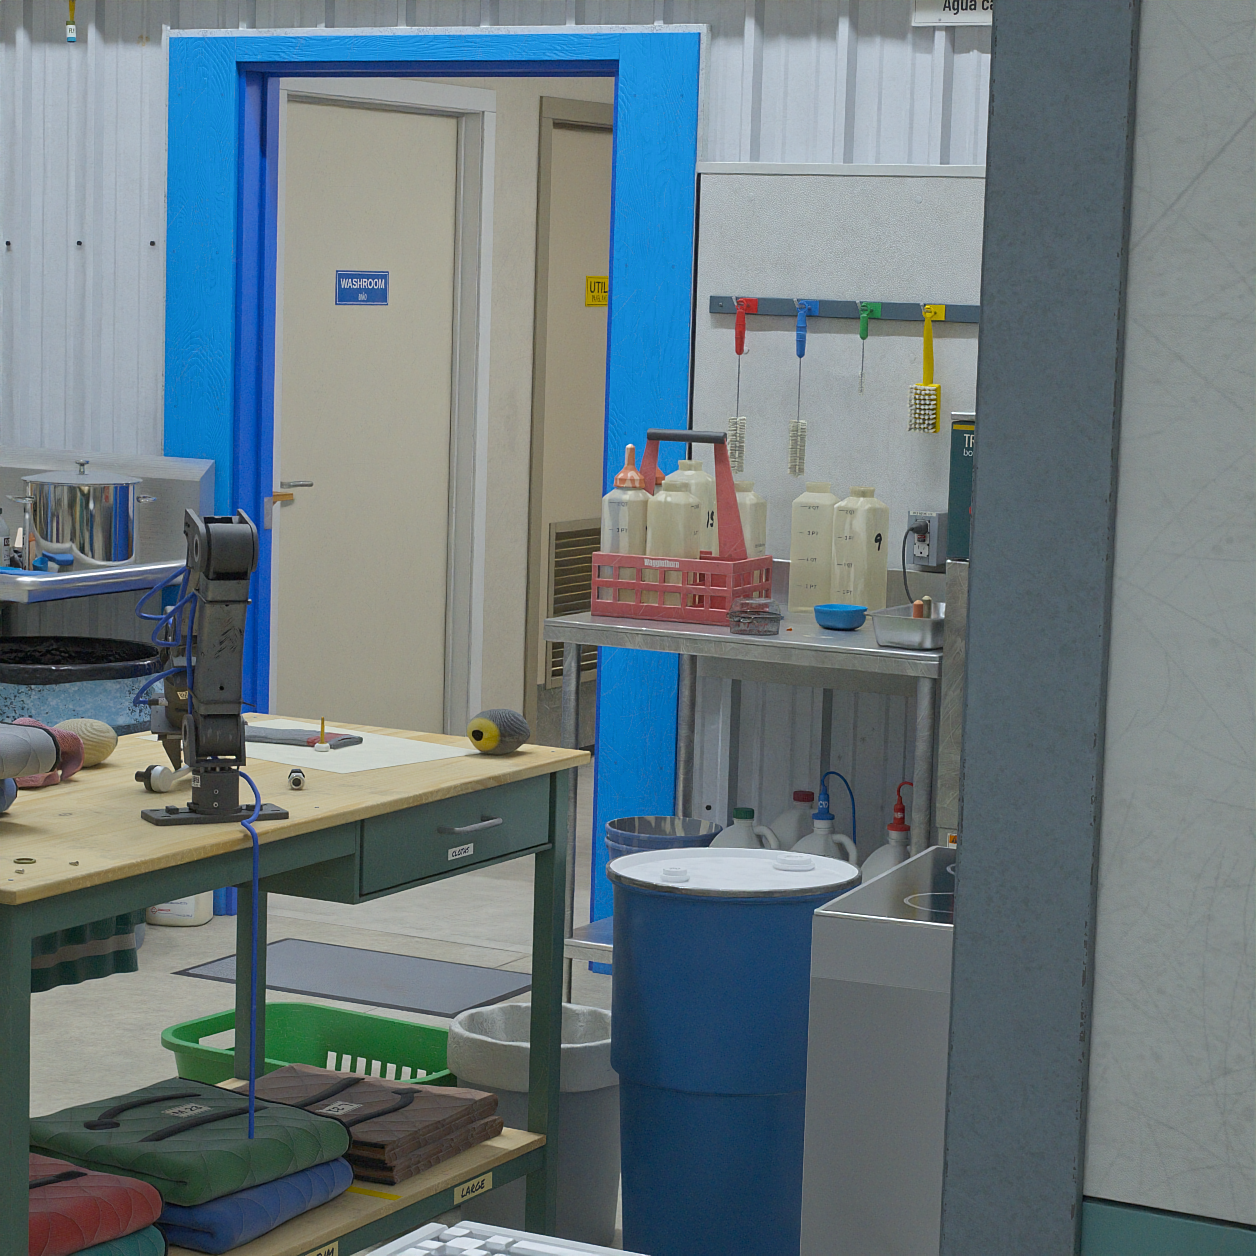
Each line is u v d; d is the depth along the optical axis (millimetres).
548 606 10345
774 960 4862
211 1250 4394
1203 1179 1453
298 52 7611
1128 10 1409
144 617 4448
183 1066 5601
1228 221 1409
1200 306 1418
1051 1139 1475
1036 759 1462
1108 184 1421
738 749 7240
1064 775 1456
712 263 7135
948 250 6858
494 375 9800
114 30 7912
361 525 9355
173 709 4538
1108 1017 1469
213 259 7783
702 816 7302
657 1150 4943
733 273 7112
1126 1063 1467
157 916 7803
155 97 7869
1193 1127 1454
